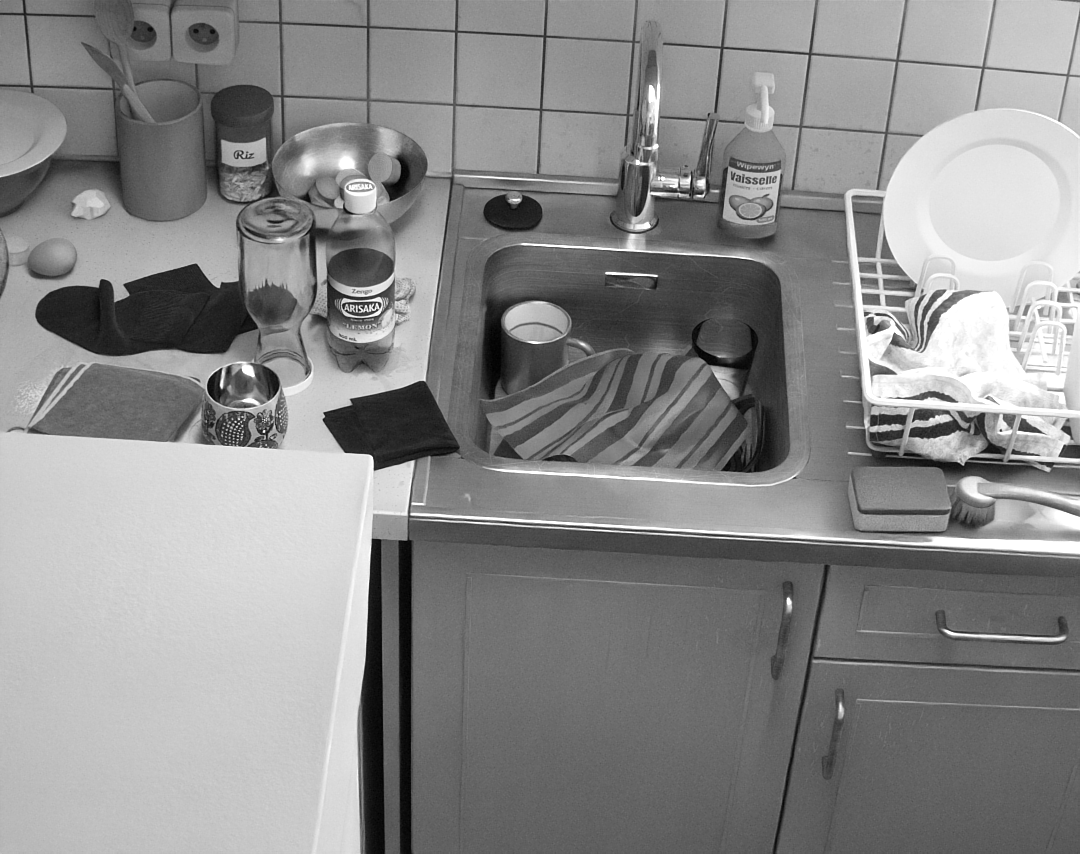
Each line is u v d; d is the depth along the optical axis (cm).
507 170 268.0
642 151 233.1
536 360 259.7
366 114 263.5
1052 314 247.4
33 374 237.7
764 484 230.6
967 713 243.2
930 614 233.4
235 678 45.7
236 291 246.9
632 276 261.9
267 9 254.4
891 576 230.0
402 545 238.5
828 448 235.4
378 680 276.0
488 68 258.7
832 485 231.1
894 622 234.3
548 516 224.9
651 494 228.9
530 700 244.2
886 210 246.0
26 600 47.0
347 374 240.0
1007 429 232.1
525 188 267.7
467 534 225.6
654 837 258.8
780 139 263.5
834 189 267.8
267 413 223.2
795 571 230.0
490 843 260.7
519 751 249.8
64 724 44.5
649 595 233.0
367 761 265.2
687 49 256.0
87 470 50.2
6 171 249.1
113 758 43.9
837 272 258.7
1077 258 248.5
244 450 50.9
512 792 254.5
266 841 42.5
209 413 223.7
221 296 247.0
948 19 251.6
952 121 239.6
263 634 46.6
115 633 46.4
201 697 45.2
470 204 265.4
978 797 252.4
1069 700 241.3
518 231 261.8
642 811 255.8
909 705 242.4
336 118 264.0
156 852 42.2
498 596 234.0
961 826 255.8
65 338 242.2
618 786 253.1
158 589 47.5
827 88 258.5
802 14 252.2
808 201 267.2
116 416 227.8
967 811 254.1
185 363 240.2
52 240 248.6
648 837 258.9
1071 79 255.9
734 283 262.2
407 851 281.6
